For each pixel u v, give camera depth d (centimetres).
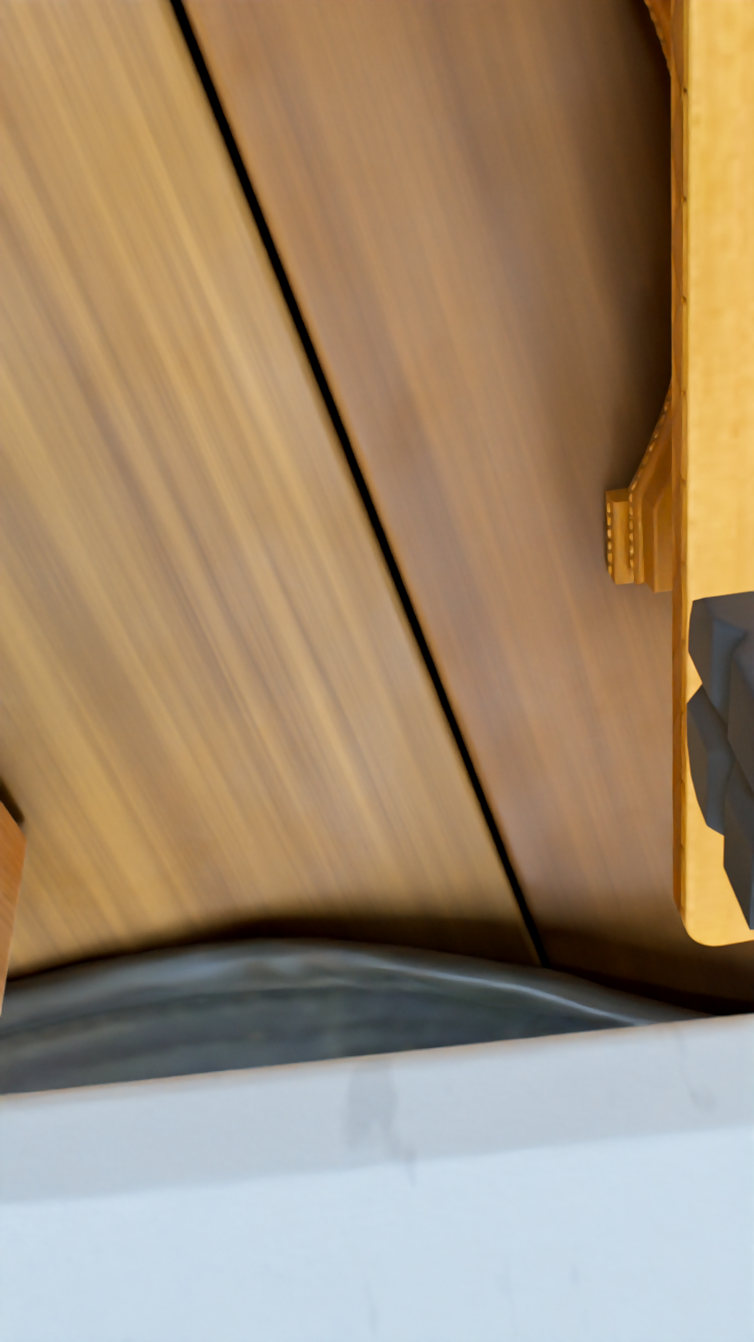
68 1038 22.6
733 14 10.6
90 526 18.8
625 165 17.4
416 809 21.7
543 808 22.1
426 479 19.1
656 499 18.2
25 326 17.4
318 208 17.2
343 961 21.9
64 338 17.5
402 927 22.8
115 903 21.9
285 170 16.9
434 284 17.8
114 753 20.6
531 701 21.1
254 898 22.2
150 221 17.0
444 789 21.6
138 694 20.1
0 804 20.3
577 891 23.0
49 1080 23.1
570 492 19.5
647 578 19.0
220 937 22.5
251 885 22.1
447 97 16.7
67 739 20.4
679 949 23.9
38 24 15.8
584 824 22.3
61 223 16.9
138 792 20.9
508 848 22.4
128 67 16.1
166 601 19.5
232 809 21.3
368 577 19.7
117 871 21.6
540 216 17.5
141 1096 5.1
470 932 23.1
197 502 18.8
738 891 9.3
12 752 20.3
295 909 22.4
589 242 17.8
